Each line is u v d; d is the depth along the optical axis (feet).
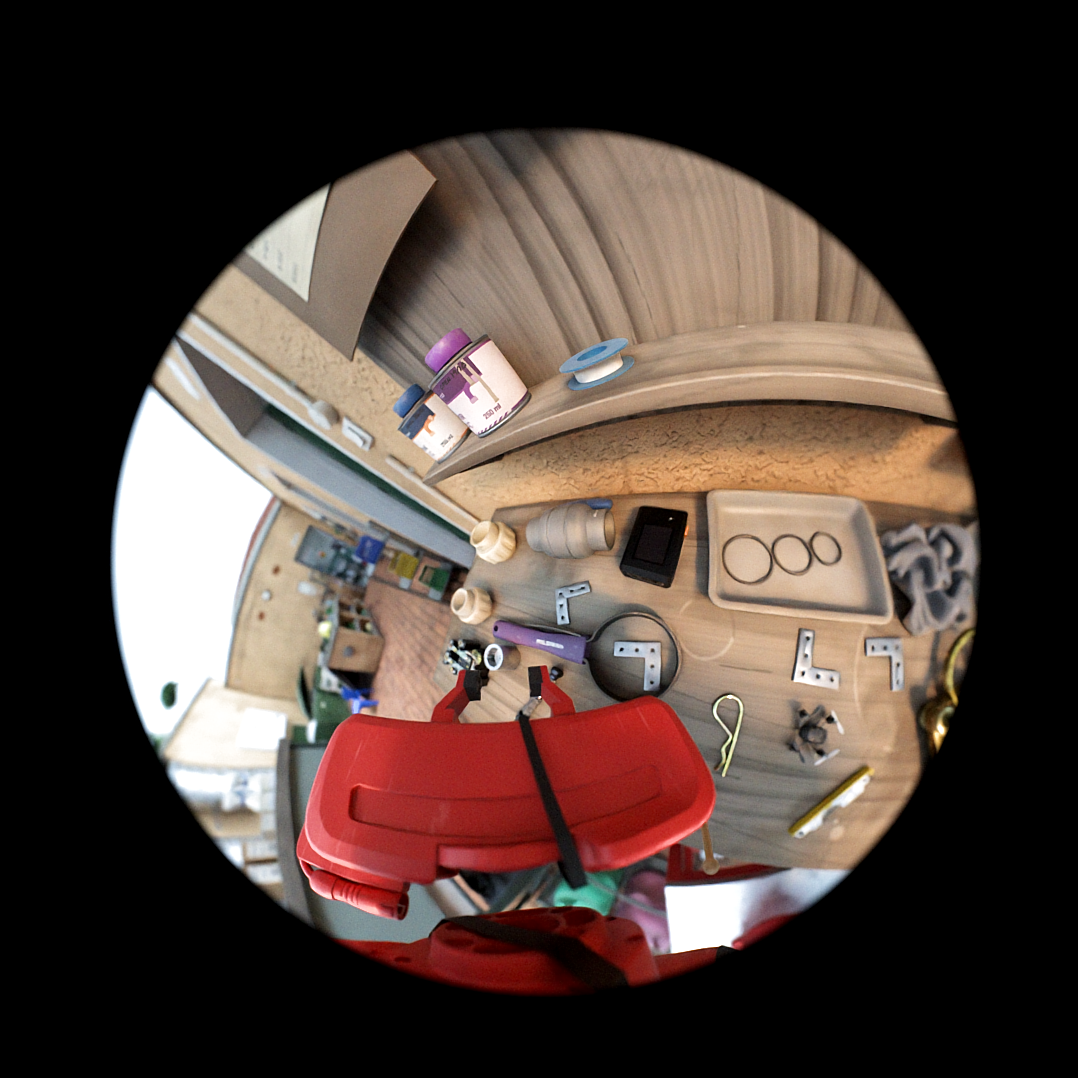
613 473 1.012
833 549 0.413
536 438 0.474
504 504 1.710
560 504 1.359
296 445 2.220
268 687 7.060
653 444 0.756
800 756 0.233
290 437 2.077
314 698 7.842
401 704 5.790
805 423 0.340
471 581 1.542
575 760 0.232
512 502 1.640
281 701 7.479
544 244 0.187
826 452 0.355
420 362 0.553
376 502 3.914
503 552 1.297
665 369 0.272
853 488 0.357
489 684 1.067
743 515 0.697
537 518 1.077
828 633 0.358
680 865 0.422
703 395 0.241
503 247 0.196
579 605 0.992
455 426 0.670
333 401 0.801
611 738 0.263
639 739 0.255
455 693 0.360
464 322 0.406
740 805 0.286
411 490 1.929
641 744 0.247
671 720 0.271
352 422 0.986
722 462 0.677
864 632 0.258
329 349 0.459
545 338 0.438
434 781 0.182
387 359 0.528
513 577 1.312
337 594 12.441
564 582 1.093
